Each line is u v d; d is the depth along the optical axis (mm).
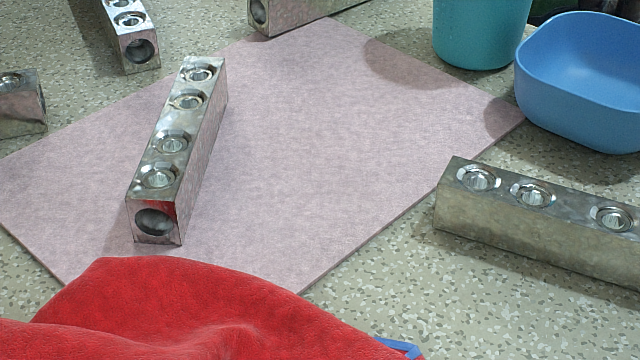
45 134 491
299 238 417
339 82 529
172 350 337
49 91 527
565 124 462
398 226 429
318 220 427
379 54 555
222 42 574
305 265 402
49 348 328
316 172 458
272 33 567
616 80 520
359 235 419
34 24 594
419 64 545
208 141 460
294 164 463
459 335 373
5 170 460
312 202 438
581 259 395
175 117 445
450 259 410
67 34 583
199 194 444
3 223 426
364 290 394
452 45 533
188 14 605
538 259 407
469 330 375
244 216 430
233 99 514
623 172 463
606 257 387
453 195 406
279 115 500
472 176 414
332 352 354
